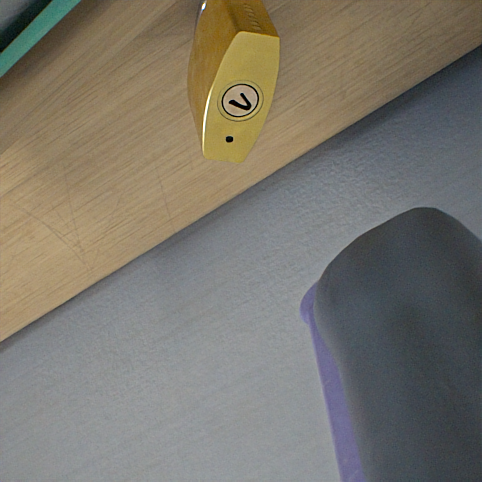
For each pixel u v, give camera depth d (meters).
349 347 0.051
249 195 0.355
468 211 0.285
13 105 0.097
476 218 0.281
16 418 0.348
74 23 0.095
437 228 0.054
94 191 0.317
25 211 0.317
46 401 0.344
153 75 0.291
